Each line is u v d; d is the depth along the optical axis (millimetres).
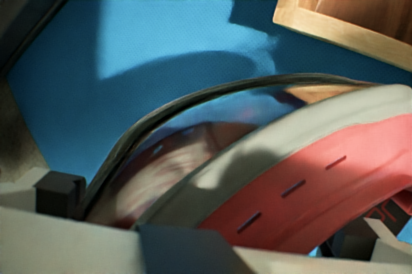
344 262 67
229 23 251
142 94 276
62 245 53
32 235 53
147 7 264
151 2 262
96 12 276
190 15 257
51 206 93
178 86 268
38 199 92
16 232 52
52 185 95
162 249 52
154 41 267
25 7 251
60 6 279
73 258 51
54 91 298
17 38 278
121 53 276
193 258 50
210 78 261
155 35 266
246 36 250
